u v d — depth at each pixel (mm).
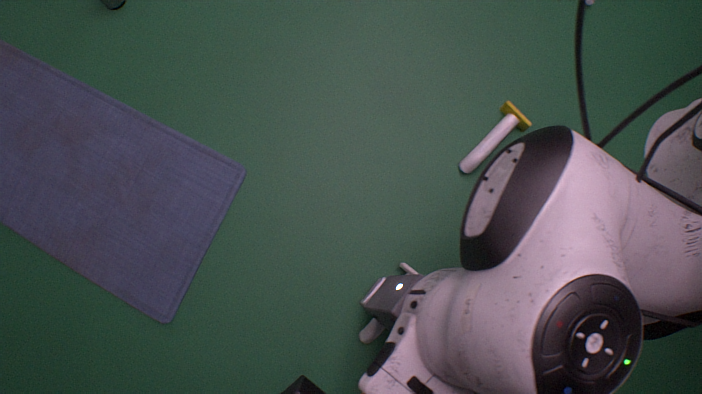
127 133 621
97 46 640
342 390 587
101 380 587
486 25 642
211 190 612
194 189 612
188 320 597
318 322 597
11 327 594
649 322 322
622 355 247
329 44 639
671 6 649
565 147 302
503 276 289
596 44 640
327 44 639
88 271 600
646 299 310
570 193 288
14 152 619
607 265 257
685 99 631
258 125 626
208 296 600
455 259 605
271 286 602
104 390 585
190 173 615
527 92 631
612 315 246
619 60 637
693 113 269
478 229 320
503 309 269
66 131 622
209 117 627
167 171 615
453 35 640
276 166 619
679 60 638
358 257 606
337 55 637
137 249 603
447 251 607
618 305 247
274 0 646
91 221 607
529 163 305
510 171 317
